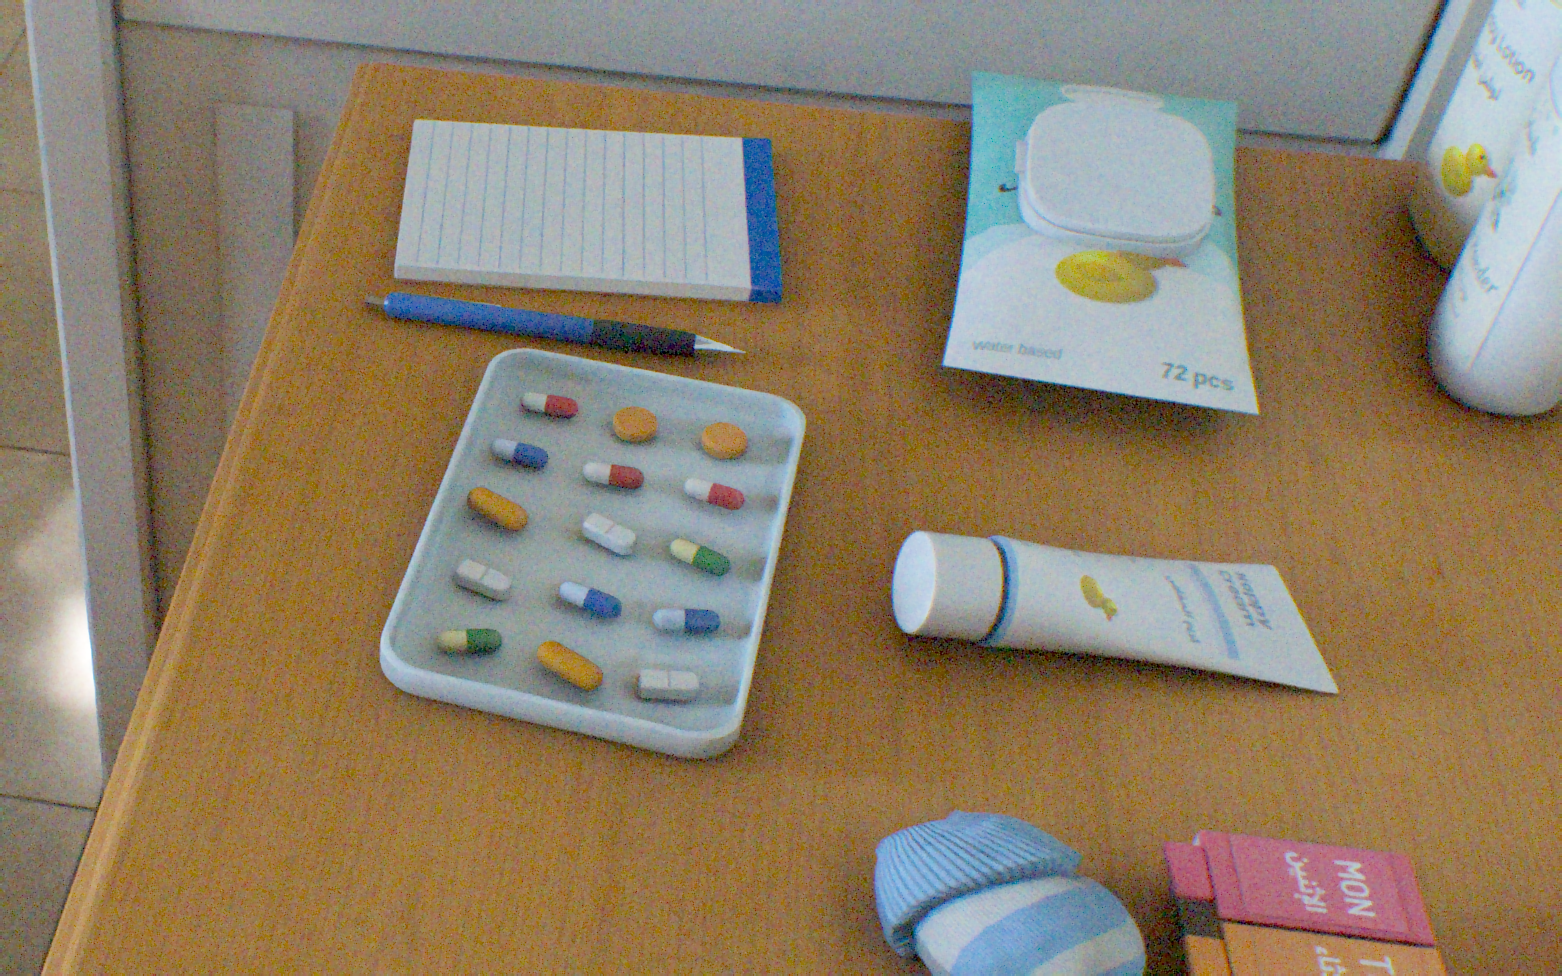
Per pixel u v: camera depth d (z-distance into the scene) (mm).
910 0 969
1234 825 637
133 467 1249
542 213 853
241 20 1042
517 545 718
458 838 630
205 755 653
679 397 772
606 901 614
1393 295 825
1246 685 678
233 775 647
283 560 717
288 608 700
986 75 909
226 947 601
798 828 634
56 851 1752
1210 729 664
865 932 607
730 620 693
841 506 738
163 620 1356
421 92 933
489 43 1024
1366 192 875
